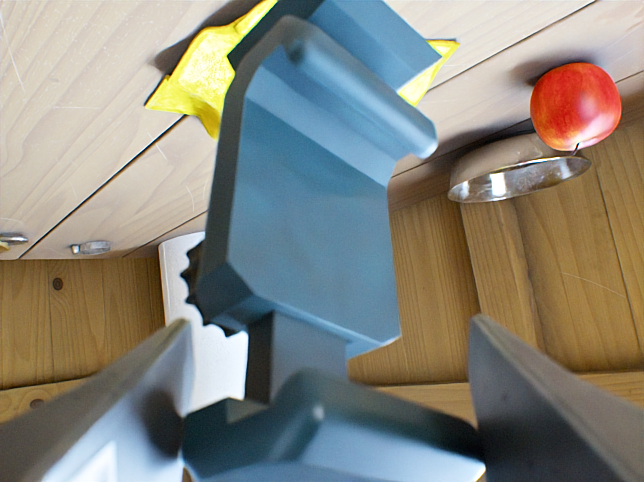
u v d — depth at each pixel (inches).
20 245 27.29
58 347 46.50
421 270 33.51
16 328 44.75
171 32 11.63
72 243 28.53
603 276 25.51
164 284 31.27
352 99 4.89
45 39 11.15
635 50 15.82
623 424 2.35
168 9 10.84
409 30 5.66
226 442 3.16
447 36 13.53
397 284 34.91
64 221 24.38
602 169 25.57
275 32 4.93
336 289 4.56
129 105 14.57
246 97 4.86
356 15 5.28
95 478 2.41
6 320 44.40
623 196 24.86
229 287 3.98
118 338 50.14
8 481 1.99
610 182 25.29
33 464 2.10
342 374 4.38
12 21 10.41
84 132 15.75
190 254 5.49
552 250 27.38
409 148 5.41
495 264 27.96
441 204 32.43
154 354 3.26
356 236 5.11
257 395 3.89
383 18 5.45
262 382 3.91
